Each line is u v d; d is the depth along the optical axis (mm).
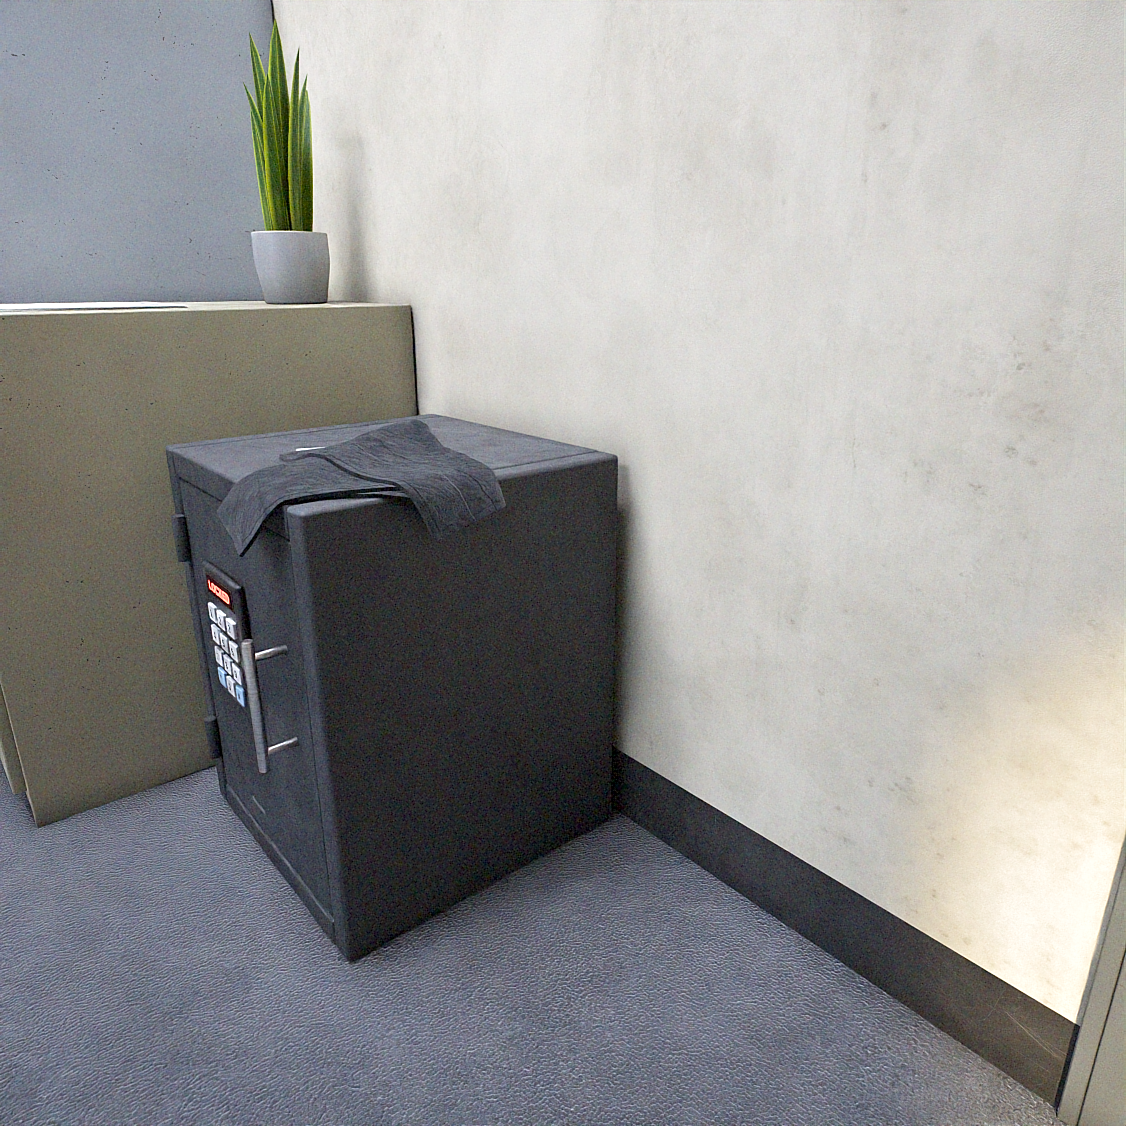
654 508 987
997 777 729
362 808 866
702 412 899
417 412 1365
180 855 1082
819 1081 778
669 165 862
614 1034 826
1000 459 670
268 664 908
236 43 1424
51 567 1066
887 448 743
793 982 887
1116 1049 689
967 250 655
